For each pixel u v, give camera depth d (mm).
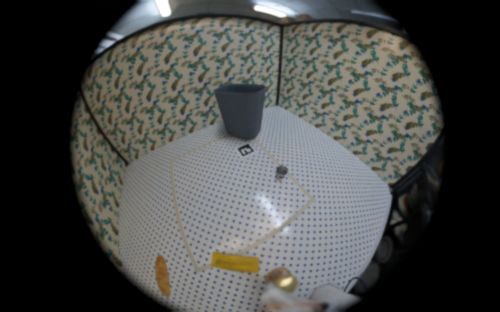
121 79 224
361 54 270
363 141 472
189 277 144
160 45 275
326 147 612
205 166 516
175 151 591
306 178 463
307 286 133
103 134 246
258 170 504
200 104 652
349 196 367
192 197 390
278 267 204
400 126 239
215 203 381
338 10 796
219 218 337
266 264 217
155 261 142
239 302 99
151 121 493
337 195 383
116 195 258
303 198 394
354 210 313
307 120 821
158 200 348
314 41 438
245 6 1371
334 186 418
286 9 1444
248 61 634
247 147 617
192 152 587
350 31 232
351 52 308
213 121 791
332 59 424
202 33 362
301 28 435
